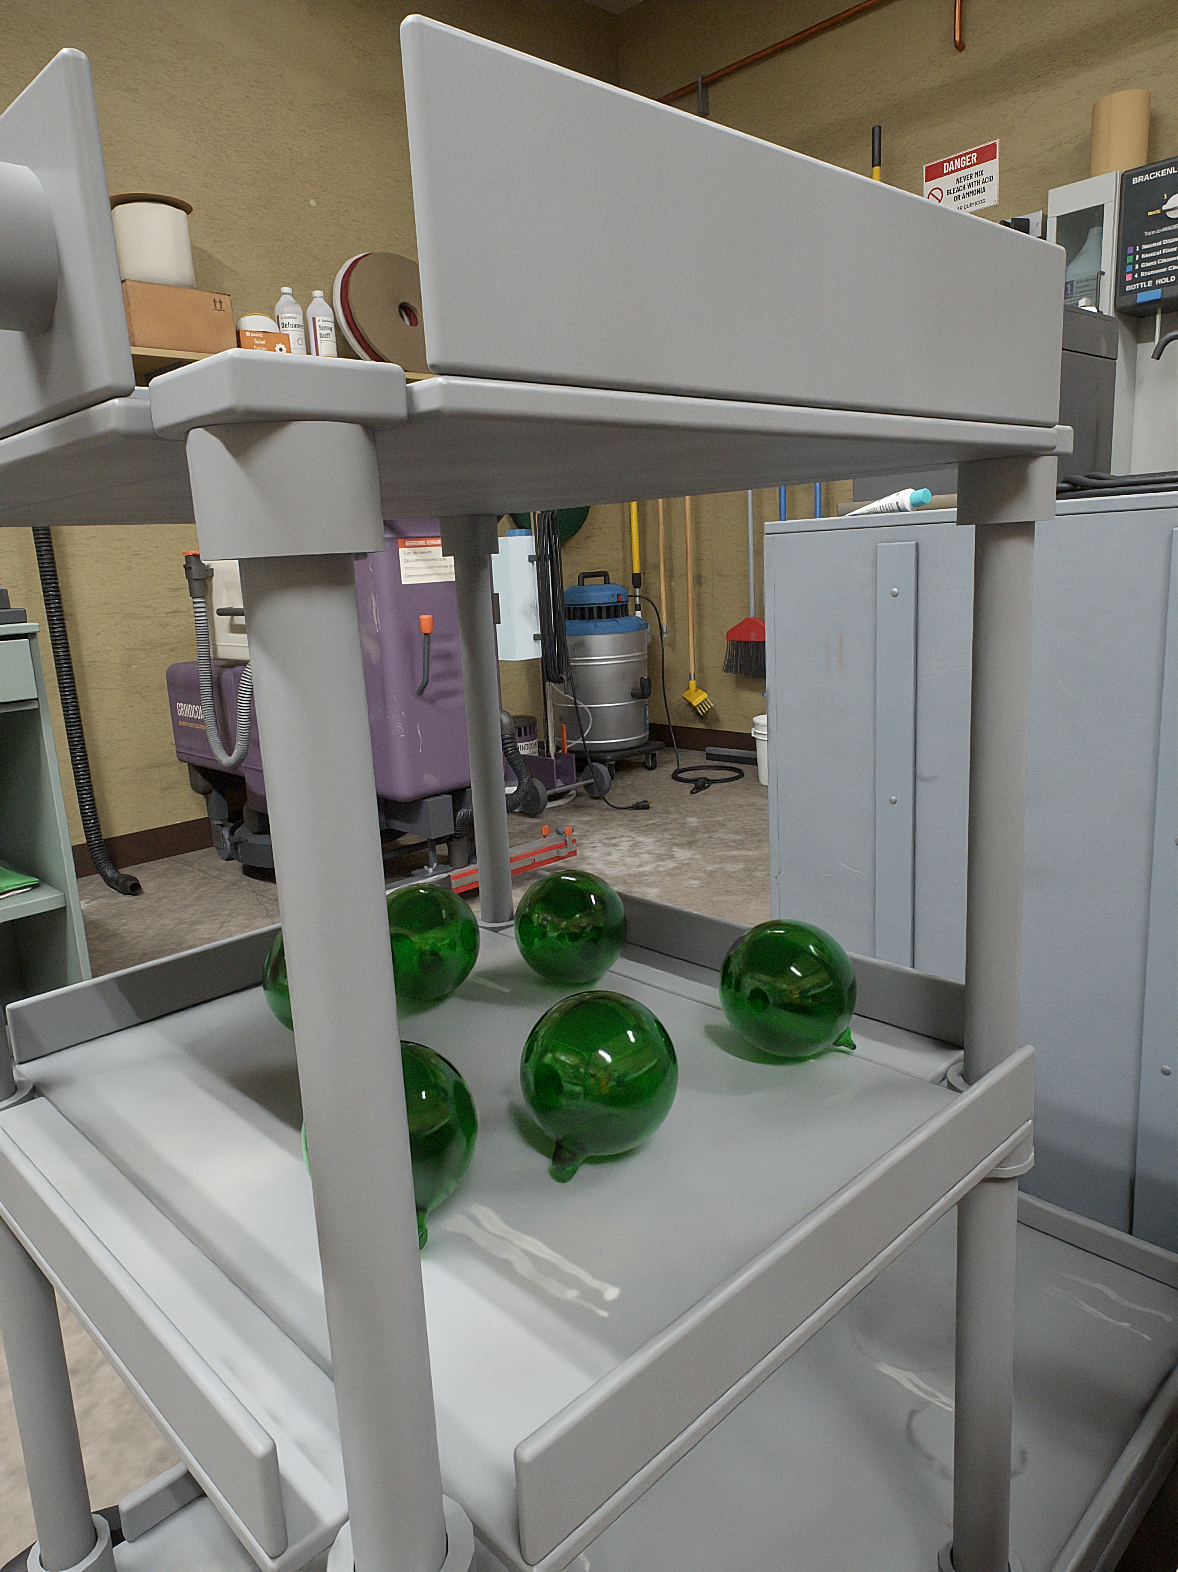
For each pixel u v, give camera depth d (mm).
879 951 1188
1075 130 3095
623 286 285
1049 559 984
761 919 2474
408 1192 299
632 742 4076
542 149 262
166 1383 373
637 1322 419
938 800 1110
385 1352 299
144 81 3021
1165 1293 944
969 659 1058
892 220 369
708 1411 375
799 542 1175
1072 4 3046
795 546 1180
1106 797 986
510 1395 386
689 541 4215
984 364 425
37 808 1671
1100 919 1011
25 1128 594
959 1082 587
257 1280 456
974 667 541
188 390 242
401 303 3521
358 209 3515
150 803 3257
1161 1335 896
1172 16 2881
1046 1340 897
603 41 4153
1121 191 2863
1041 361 458
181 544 3234
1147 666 940
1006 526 515
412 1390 306
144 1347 385
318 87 3375
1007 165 3244
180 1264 470
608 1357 401
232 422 238
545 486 523
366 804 274
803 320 341
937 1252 1011
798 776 1233
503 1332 417
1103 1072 1036
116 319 255
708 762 4305
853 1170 511
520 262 261
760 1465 790
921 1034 644
